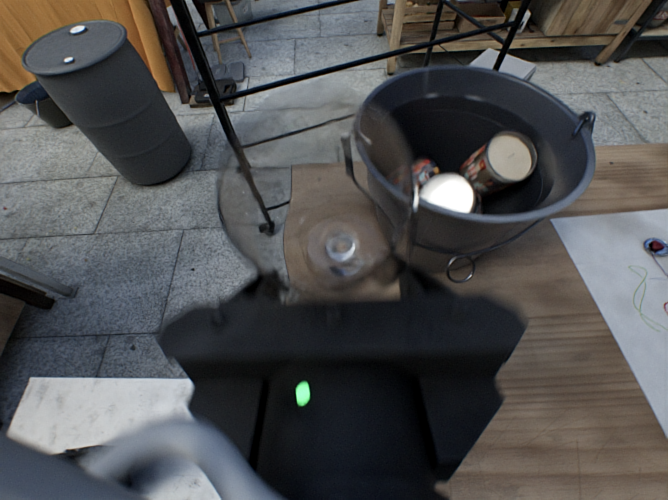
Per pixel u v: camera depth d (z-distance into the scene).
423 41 2.095
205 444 0.058
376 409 0.083
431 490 0.071
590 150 0.360
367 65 2.384
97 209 1.739
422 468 0.079
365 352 0.079
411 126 0.527
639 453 0.386
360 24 2.738
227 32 2.770
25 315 1.420
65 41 1.301
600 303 0.490
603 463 0.383
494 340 0.078
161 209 1.719
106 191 1.809
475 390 0.099
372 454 0.074
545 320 0.481
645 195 0.598
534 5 2.161
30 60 1.230
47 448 0.496
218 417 0.098
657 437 0.394
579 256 0.535
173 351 0.083
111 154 1.568
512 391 0.431
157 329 1.361
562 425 0.407
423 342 0.080
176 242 1.598
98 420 0.516
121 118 1.407
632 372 0.436
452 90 0.481
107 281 1.496
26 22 1.794
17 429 0.512
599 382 0.431
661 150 0.660
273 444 0.083
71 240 1.634
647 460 0.381
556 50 2.397
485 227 0.365
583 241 0.550
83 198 1.788
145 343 1.330
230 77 2.339
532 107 0.436
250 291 0.153
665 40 2.430
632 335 0.462
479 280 0.521
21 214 1.746
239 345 0.083
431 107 0.504
